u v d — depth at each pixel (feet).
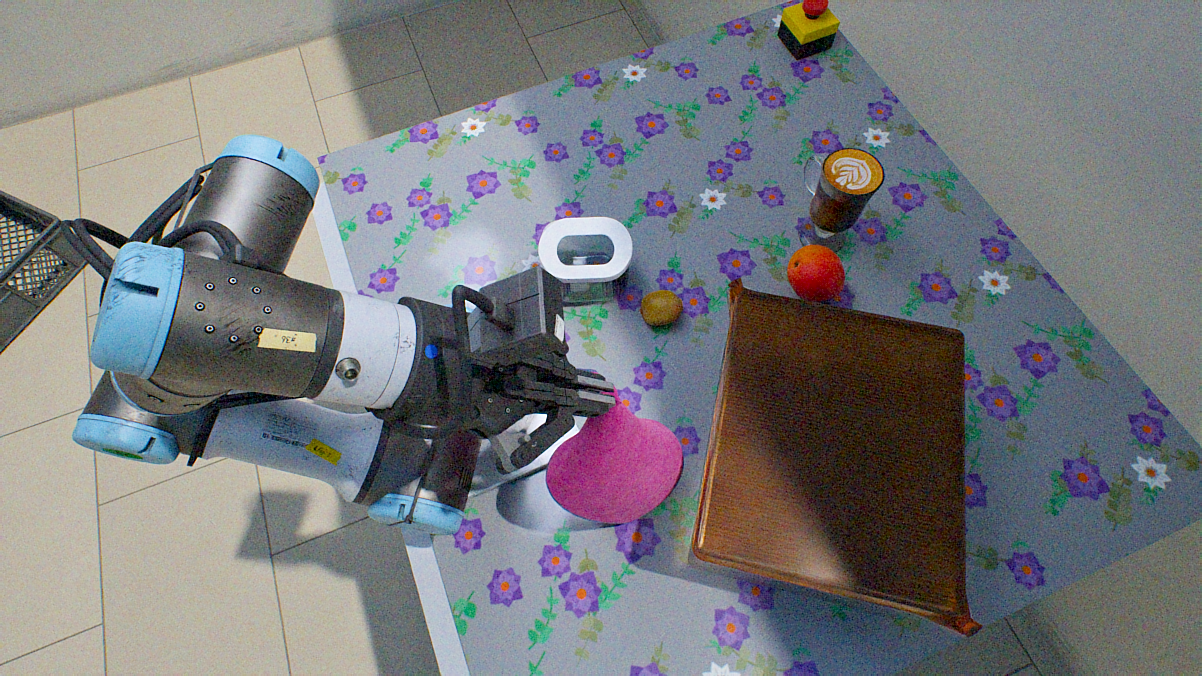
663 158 3.366
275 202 1.379
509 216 3.233
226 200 1.331
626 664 2.354
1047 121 3.402
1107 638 4.349
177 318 0.969
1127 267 3.275
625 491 2.050
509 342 1.122
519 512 2.599
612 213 3.224
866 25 4.420
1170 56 2.769
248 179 1.360
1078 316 2.909
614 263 2.785
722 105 3.514
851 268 3.049
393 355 1.178
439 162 3.395
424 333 1.205
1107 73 3.033
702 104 3.521
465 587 2.483
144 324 0.947
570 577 2.488
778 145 3.383
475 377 1.263
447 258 3.134
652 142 3.415
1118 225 3.241
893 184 3.253
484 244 3.164
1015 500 2.570
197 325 0.985
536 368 1.461
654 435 2.065
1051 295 2.958
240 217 1.327
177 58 7.652
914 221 3.154
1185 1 2.652
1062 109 3.301
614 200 3.258
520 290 1.150
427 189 3.320
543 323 1.103
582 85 3.606
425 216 3.246
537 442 1.389
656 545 2.530
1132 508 2.546
